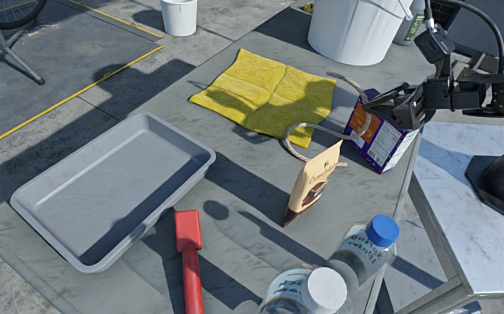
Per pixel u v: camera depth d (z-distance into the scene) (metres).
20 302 1.041
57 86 1.879
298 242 0.508
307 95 0.790
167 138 0.625
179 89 0.765
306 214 0.547
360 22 0.833
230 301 0.433
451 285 0.581
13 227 0.475
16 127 1.603
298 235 0.517
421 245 1.074
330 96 0.798
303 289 0.234
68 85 1.895
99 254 0.458
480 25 2.540
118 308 0.412
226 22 2.726
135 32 2.438
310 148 0.664
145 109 0.701
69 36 2.312
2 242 0.457
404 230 1.111
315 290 0.224
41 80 1.858
